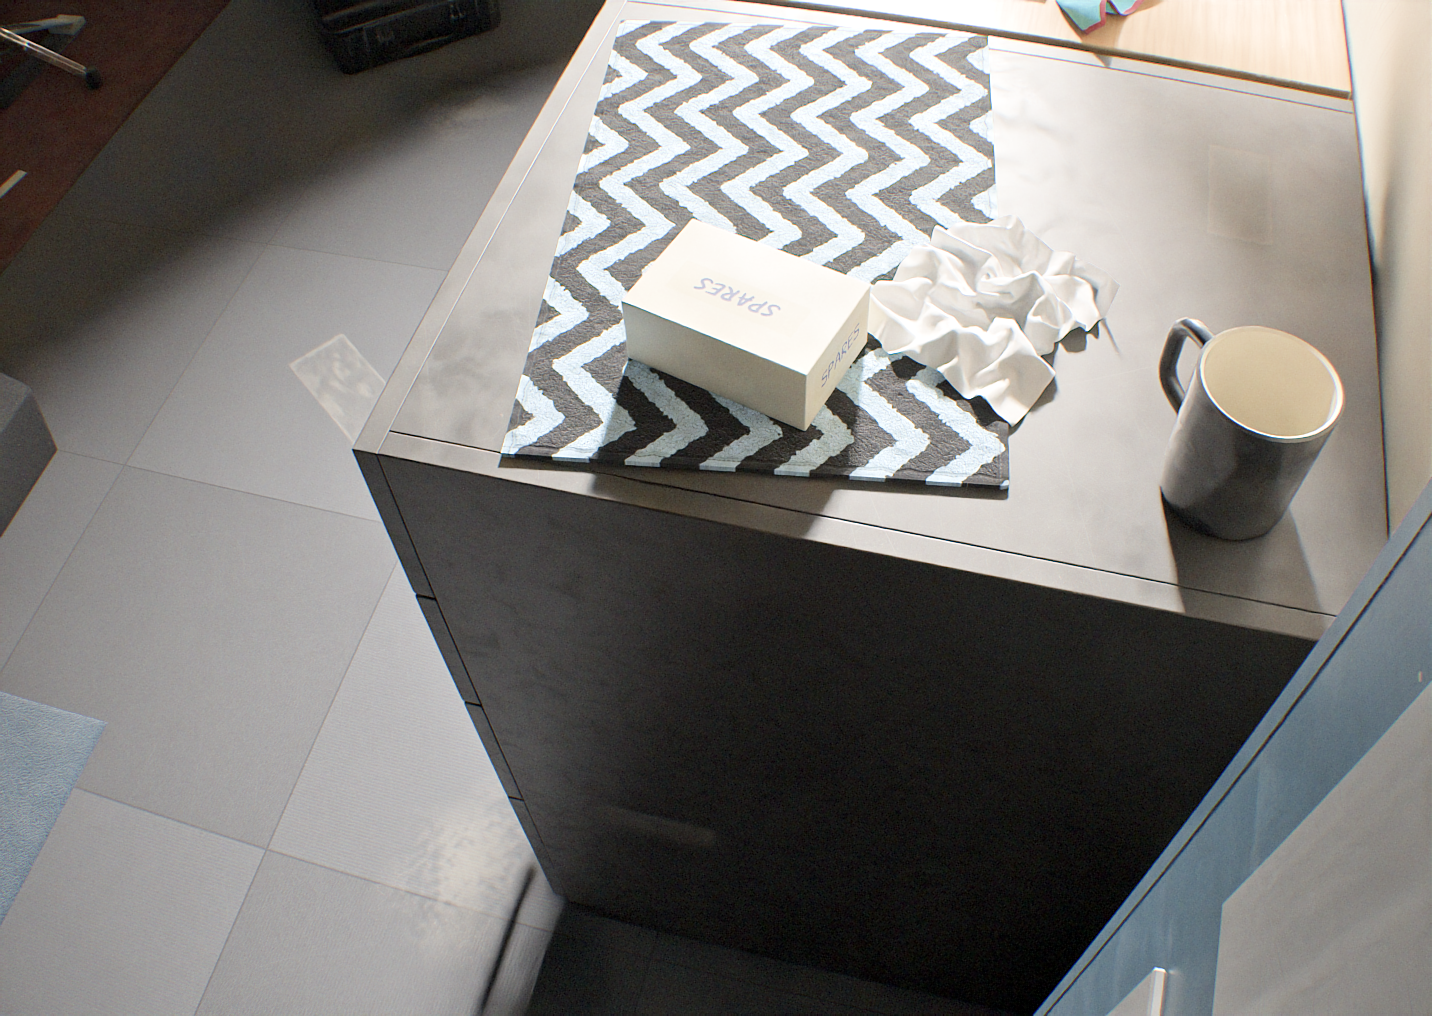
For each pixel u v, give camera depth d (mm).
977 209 850
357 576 1761
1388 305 830
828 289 738
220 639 1705
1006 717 812
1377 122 922
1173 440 688
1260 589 678
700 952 1450
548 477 732
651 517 725
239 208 2224
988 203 853
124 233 2199
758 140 896
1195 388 645
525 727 1032
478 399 768
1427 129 797
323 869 1512
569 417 752
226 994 1419
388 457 745
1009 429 745
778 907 1258
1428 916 206
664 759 1010
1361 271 819
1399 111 867
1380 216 880
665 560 759
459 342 795
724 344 718
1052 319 780
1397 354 794
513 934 1465
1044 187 869
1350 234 840
